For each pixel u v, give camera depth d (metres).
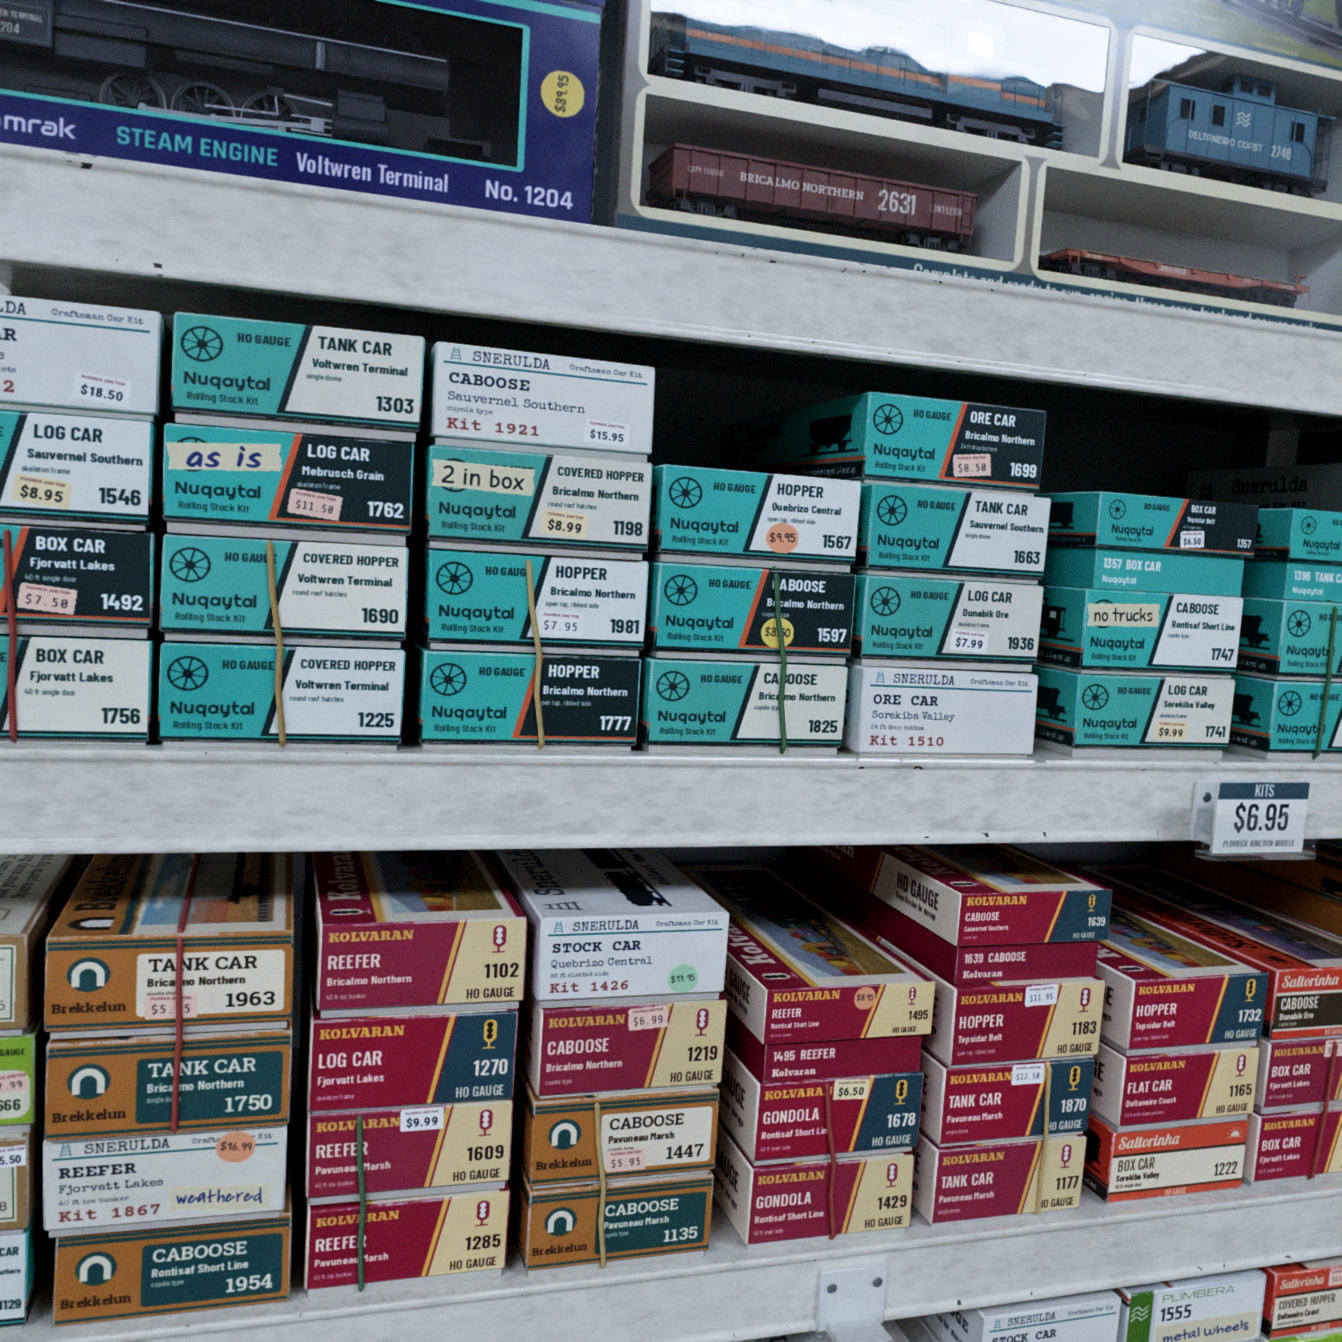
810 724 0.518
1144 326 0.539
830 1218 0.549
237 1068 0.459
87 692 0.439
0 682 0.430
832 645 0.517
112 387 0.430
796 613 0.510
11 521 0.424
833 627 0.516
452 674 0.476
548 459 0.473
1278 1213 0.622
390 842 0.468
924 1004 0.549
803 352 0.495
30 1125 0.451
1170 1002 0.591
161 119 0.422
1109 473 0.860
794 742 0.517
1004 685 0.543
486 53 0.489
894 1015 0.545
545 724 0.488
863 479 0.526
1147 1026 0.588
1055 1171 0.584
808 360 0.676
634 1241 0.522
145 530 0.438
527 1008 0.523
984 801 0.543
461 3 0.446
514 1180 0.536
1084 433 0.851
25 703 0.433
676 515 0.491
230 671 0.449
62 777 0.433
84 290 0.599
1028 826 0.551
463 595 0.472
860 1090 0.547
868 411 0.521
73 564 0.432
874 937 0.629
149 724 0.447
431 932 0.482
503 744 0.486
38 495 0.424
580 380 0.477
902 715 0.529
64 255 0.413
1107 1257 0.593
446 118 0.468
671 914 0.511
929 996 0.549
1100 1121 0.606
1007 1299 0.577
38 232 0.411
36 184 0.409
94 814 0.437
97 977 0.441
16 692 0.432
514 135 0.502
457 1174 0.498
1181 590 0.567
